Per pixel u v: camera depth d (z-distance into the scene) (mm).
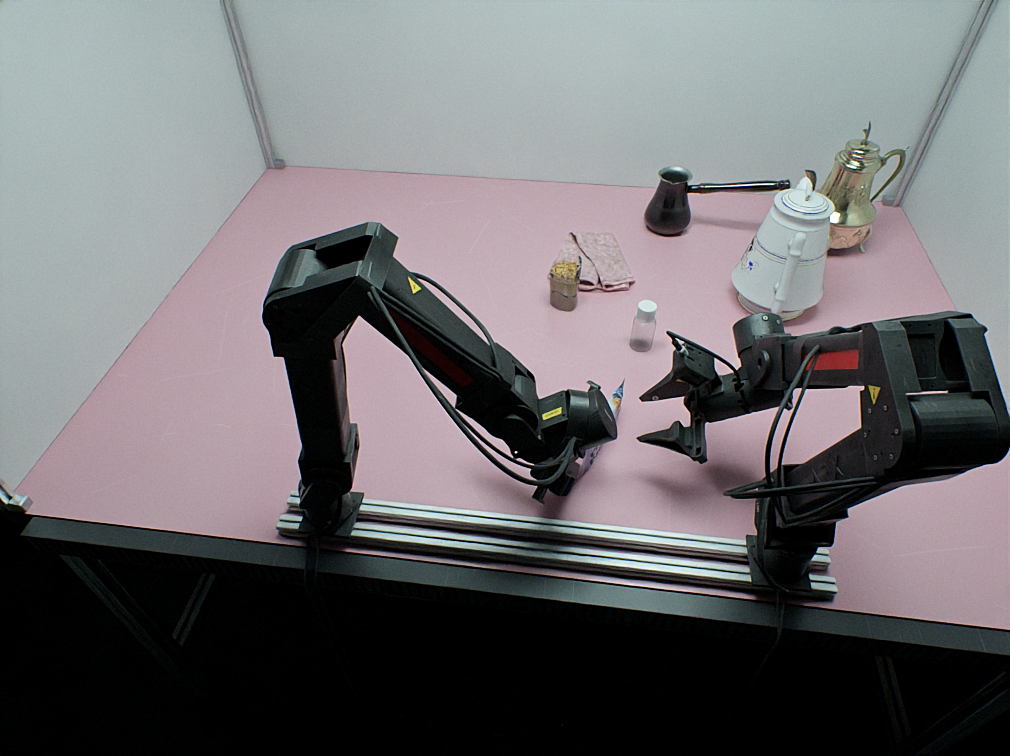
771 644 1551
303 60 1426
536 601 848
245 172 1505
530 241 1379
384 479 958
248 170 1518
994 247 1118
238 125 1458
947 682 1489
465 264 1324
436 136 1509
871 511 914
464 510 896
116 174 1096
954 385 543
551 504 926
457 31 1344
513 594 836
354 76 1436
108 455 993
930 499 927
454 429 1023
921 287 1262
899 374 517
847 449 610
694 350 831
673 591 838
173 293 1266
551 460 778
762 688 1482
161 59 1183
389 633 1576
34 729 1434
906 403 509
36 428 978
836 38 1263
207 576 1452
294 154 1588
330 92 1469
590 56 1344
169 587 1663
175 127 1240
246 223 1435
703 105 1382
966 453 505
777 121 1385
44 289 970
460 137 1503
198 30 1284
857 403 1055
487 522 883
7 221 898
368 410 1052
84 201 1032
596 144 1472
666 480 953
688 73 1342
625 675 1504
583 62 1354
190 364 1129
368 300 573
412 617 1604
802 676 1500
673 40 1303
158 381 1101
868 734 1415
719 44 1297
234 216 1455
